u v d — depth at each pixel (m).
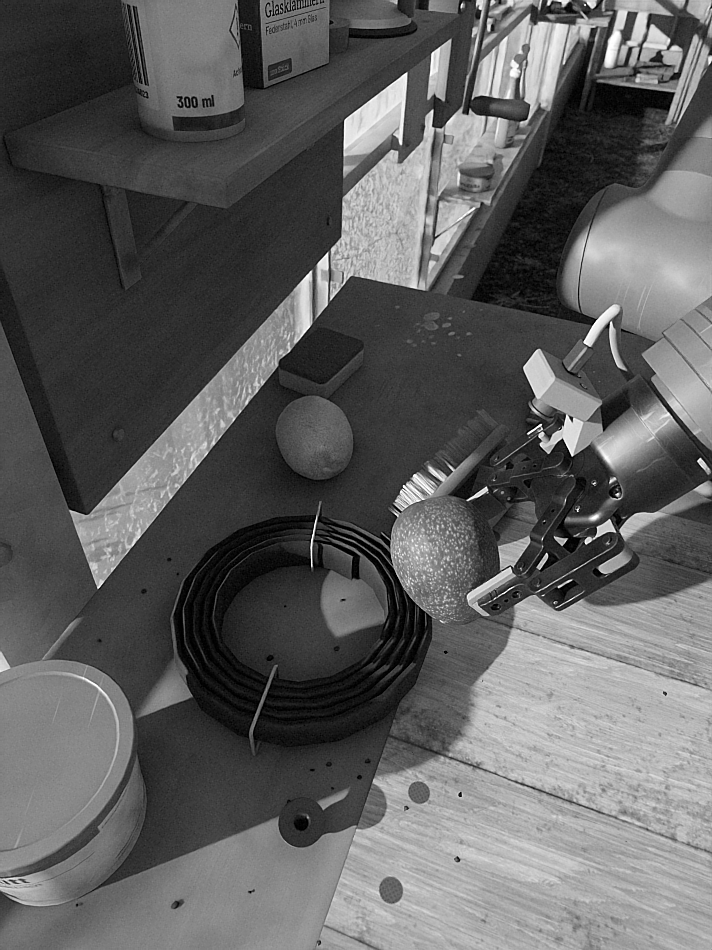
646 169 3.964
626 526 0.642
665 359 0.378
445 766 0.468
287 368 0.762
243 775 0.459
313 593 0.572
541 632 0.551
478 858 0.426
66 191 0.472
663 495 0.393
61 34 0.433
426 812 0.445
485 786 0.459
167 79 0.391
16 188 0.431
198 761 0.465
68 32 0.438
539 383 0.376
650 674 0.527
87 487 0.586
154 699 0.497
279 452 0.702
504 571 0.423
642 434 0.382
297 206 0.851
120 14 0.477
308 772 0.462
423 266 1.998
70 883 0.383
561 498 0.413
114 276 0.546
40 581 0.555
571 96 5.088
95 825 0.351
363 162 1.113
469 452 0.647
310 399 0.654
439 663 0.526
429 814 0.444
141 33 0.379
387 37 0.656
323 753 0.473
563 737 0.487
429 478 0.615
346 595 0.572
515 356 0.853
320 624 0.550
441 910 0.404
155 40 0.378
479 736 0.485
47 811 0.352
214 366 0.751
